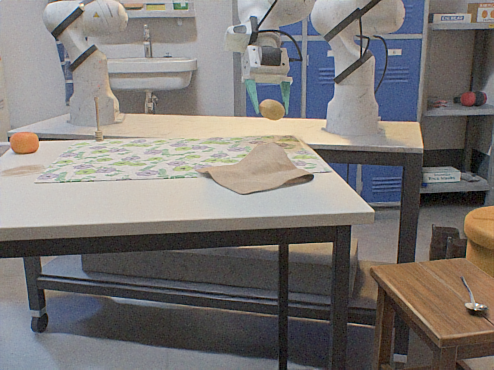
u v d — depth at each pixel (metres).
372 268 1.401
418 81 2.872
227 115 3.283
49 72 3.123
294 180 1.061
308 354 1.851
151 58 3.054
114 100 1.937
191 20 3.121
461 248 2.233
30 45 3.076
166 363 1.812
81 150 1.344
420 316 1.172
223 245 0.928
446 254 2.398
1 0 3.001
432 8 3.230
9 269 2.517
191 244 0.922
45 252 0.902
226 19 3.138
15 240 0.892
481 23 2.930
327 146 1.566
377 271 1.380
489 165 3.176
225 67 3.208
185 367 1.790
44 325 2.008
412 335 1.954
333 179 1.085
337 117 1.686
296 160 1.223
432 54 3.302
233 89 3.246
